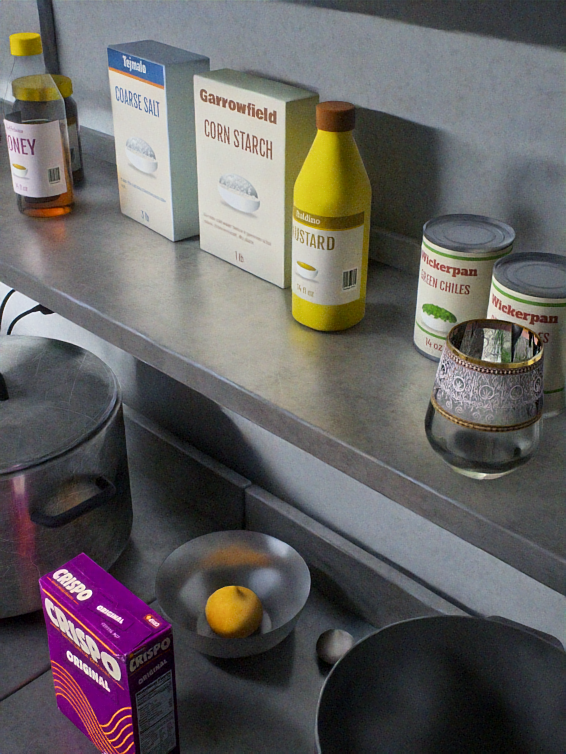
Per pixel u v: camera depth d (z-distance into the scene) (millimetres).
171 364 852
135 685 984
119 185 1116
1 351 1344
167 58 982
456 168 956
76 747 1107
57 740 1115
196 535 1435
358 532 1289
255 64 1100
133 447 1560
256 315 906
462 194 963
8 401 1228
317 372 813
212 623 1230
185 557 1294
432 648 972
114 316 902
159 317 900
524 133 888
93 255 1026
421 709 1020
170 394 1498
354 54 994
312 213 821
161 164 1025
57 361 1323
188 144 1016
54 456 1170
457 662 982
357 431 736
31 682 1190
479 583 1158
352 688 945
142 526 1452
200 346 852
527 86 868
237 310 914
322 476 1300
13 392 1246
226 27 1111
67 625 1026
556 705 943
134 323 889
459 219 831
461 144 942
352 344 857
